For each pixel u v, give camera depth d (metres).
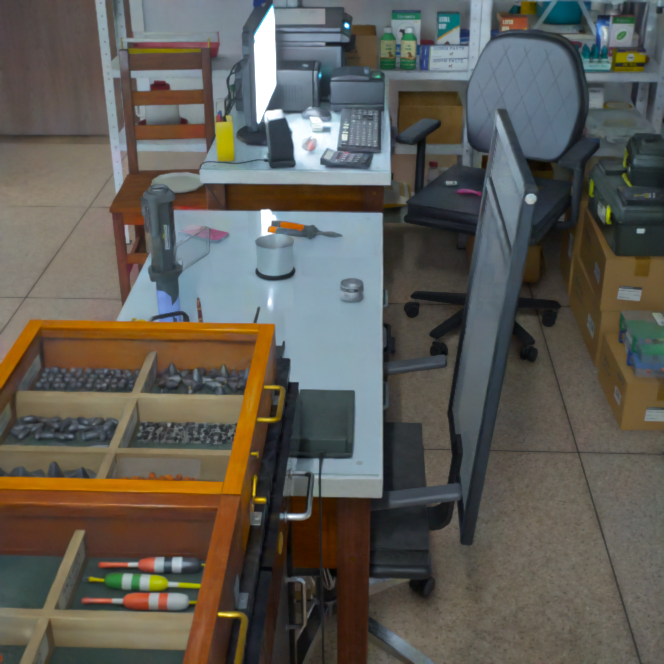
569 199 3.632
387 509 2.121
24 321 3.891
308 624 2.300
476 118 3.739
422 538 2.038
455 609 2.518
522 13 5.186
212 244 2.612
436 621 2.482
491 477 3.001
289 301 2.320
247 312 2.271
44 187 5.205
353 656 2.005
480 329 2.054
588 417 3.286
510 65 3.616
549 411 3.319
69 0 5.612
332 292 2.360
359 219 2.761
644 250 3.394
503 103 3.674
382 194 3.205
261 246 2.448
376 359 2.082
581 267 3.795
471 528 1.968
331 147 3.318
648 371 3.180
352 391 1.937
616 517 2.835
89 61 5.763
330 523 1.894
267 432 1.419
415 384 3.472
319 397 1.918
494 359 1.798
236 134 3.400
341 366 2.057
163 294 2.034
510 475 3.010
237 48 5.588
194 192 3.832
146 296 2.344
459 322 3.658
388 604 2.534
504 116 2.014
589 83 4.513
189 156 5.640
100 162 5.553
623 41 4.145
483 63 3.659
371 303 2.309
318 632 2.290
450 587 2.588
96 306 4.003
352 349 2.120
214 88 5.695
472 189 3.584
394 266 4.332
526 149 3.692
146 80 5.677
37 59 5.770
